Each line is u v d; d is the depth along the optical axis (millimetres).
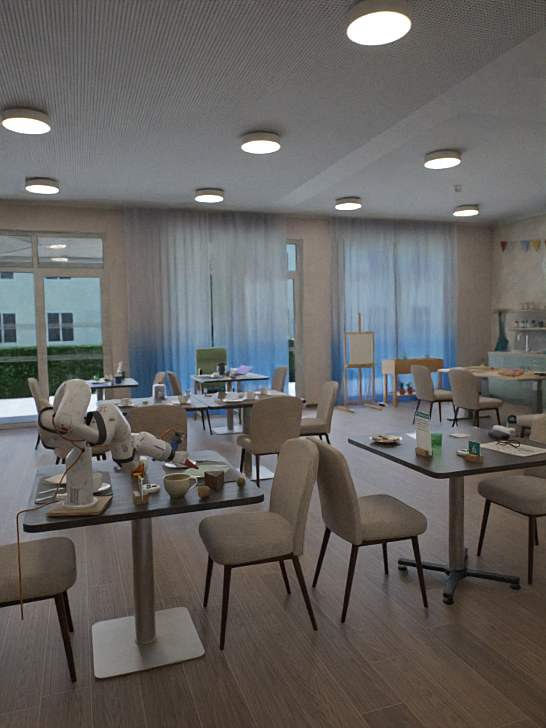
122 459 1986
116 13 3304
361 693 2140
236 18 3385
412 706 2062
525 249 9899
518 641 2465
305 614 2735
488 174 7092
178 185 7308
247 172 6762
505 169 6876
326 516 2853
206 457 2876
